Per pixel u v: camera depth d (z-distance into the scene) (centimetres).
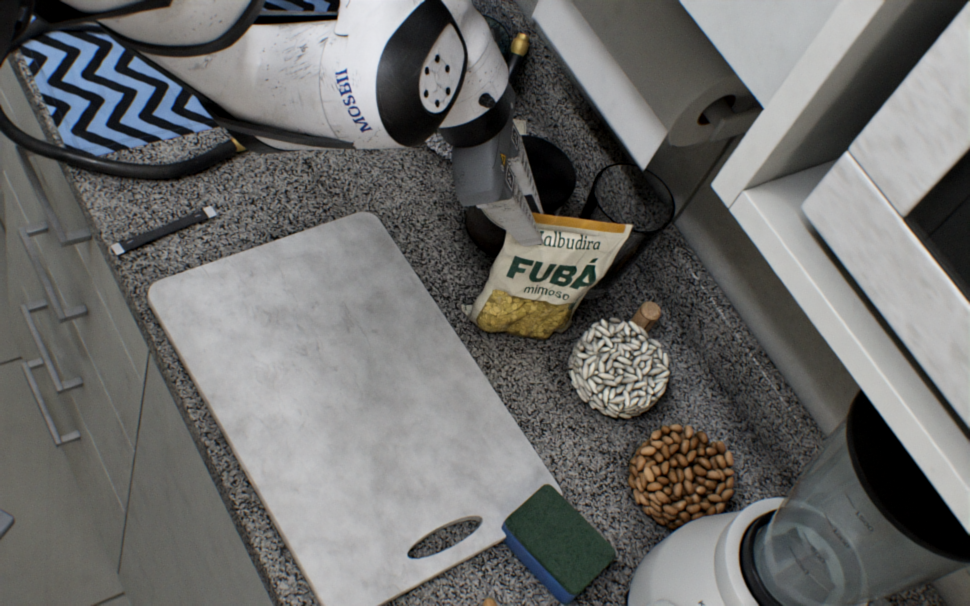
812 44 59.0
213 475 113.0
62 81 130.7
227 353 117.2
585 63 121.0
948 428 60.7
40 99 128.7
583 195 143.0
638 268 139.3
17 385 204.1
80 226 136.5
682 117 112.2
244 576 121.8
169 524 142.4
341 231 128.9
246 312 120.3
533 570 114.1
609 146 138.7
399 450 116.7
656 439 121.9
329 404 117.3
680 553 109.9
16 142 125.0
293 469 112.5
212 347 117.1
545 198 126.6
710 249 131.6
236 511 110.2
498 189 103.0
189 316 118.2
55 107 128.6
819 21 67.3
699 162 129.1
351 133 88.4
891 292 60.5
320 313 122.6
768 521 106.8
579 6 118.9
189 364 115.4
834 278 64.1
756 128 63.7
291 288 123.3
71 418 173.9
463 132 101.9
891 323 61.1
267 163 132.5
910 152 57.1
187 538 137.0
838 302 63.3
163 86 134.1
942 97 54.8
